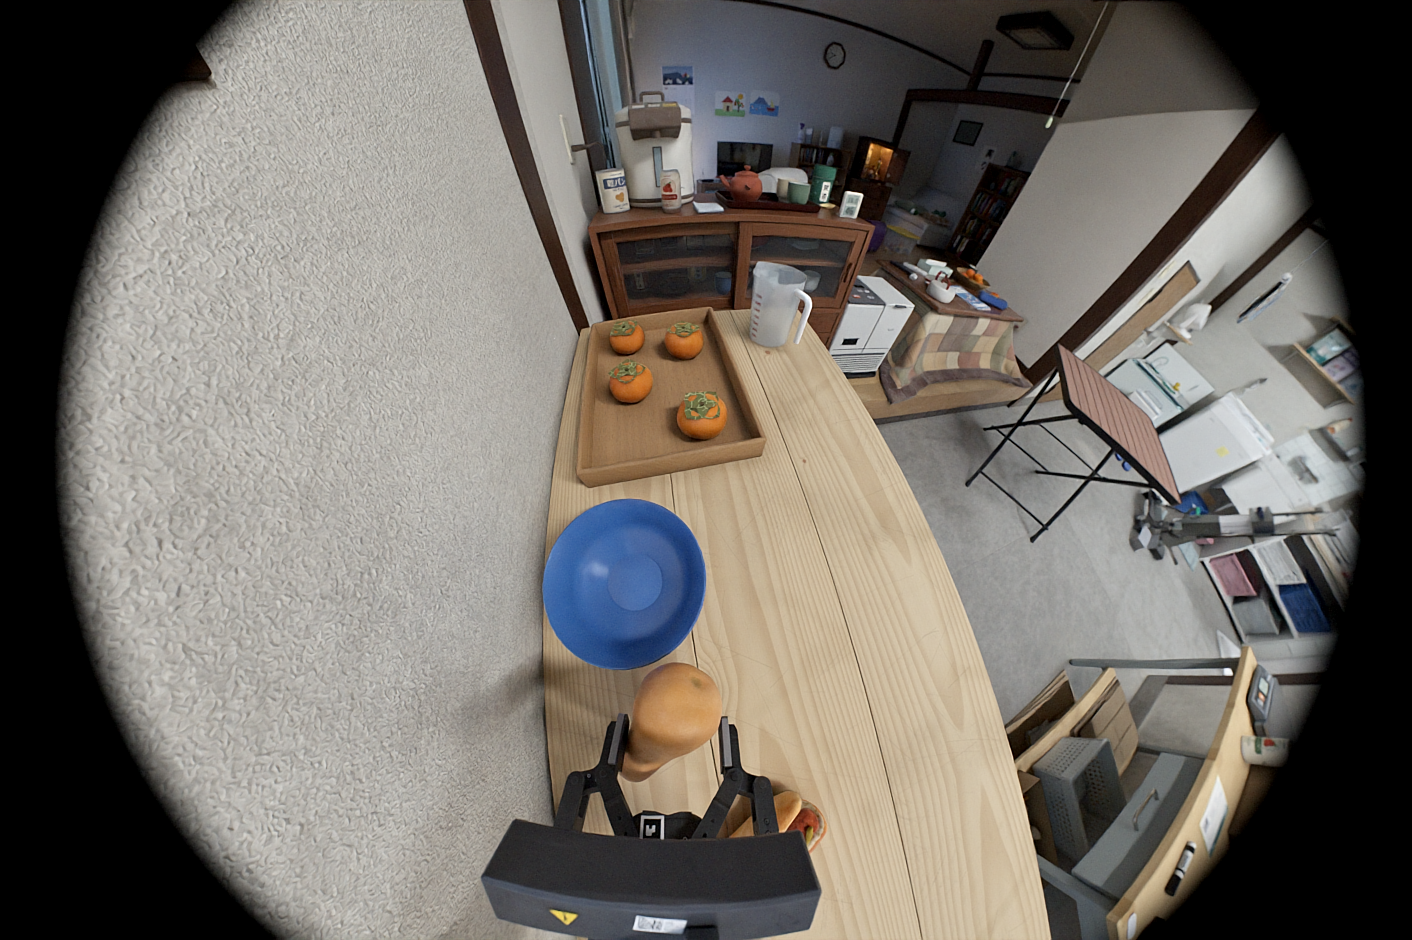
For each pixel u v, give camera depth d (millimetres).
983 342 1299
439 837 66
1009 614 871
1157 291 638
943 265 1317
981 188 2070
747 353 516
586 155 645
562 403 449
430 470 165
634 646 230
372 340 118
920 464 1321
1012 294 1367
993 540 1071
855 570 302
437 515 165
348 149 71
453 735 114
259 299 50
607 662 201
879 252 2524
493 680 171
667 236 625
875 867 122
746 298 811
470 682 148
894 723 205
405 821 57
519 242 309
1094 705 459
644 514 293
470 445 215
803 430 416
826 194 714
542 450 359
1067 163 711
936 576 291
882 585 290
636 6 1169
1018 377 1341
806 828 132
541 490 339
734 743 146
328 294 85
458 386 204
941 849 120
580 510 341
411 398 152
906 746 190
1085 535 1033
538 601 276
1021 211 1094
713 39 1510
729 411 424
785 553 315
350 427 104
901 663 240
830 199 3003
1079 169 670
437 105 123
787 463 384
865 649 252
